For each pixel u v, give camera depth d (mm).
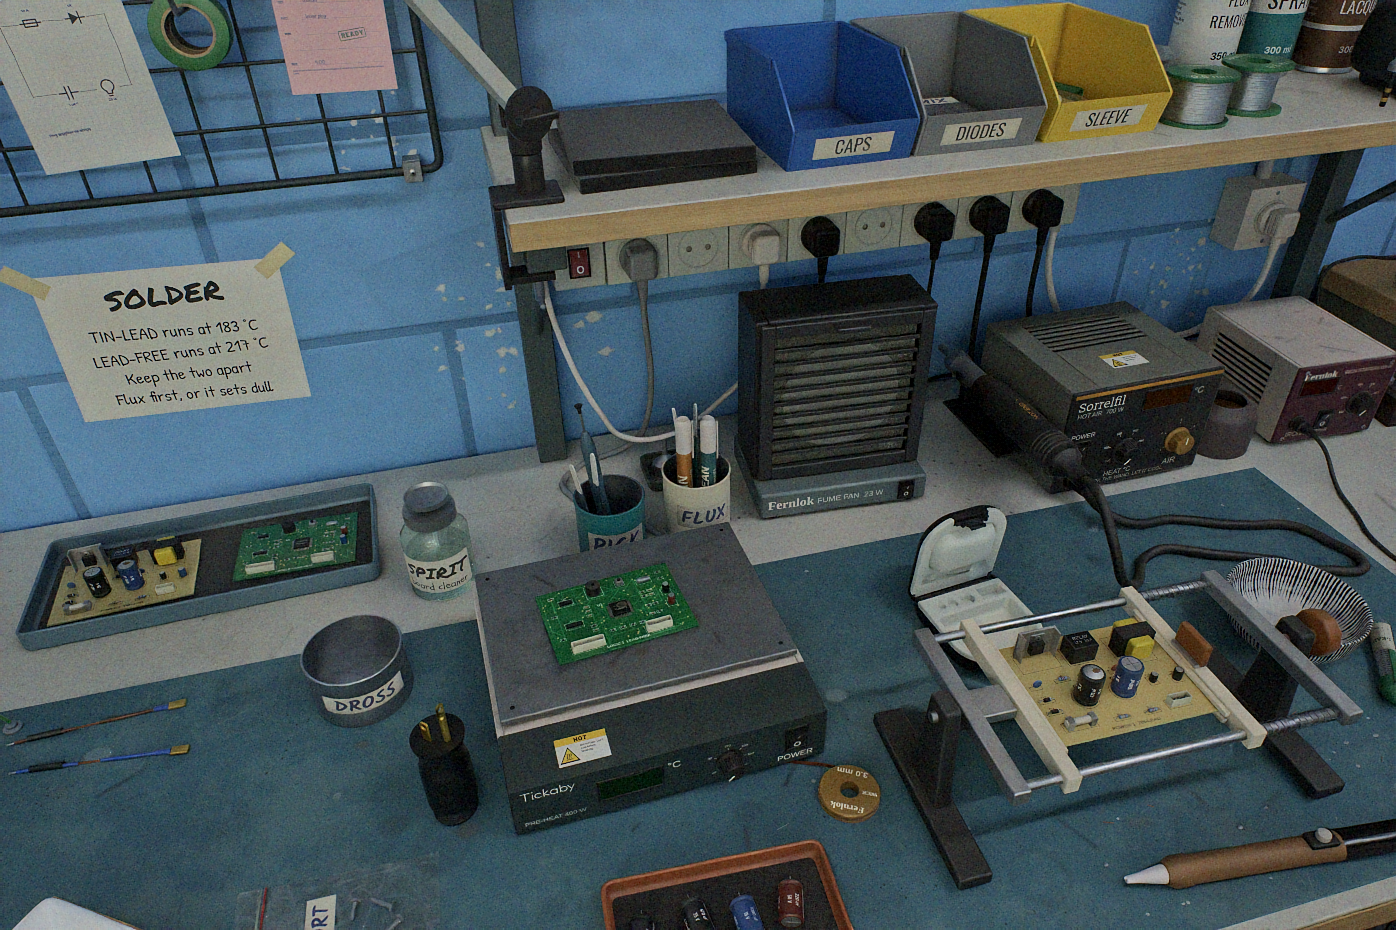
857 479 949
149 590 879
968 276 1112
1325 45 933
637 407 1095
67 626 825
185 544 934
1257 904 617
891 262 1075
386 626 784
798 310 872
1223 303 1235
